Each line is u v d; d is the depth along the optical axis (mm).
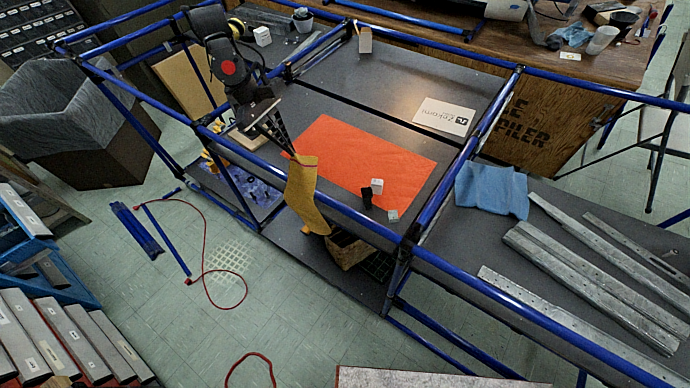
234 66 502
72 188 2164
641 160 2140
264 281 1704
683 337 653
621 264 762
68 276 1618
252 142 1066
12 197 1378
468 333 1508
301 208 886
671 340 648
